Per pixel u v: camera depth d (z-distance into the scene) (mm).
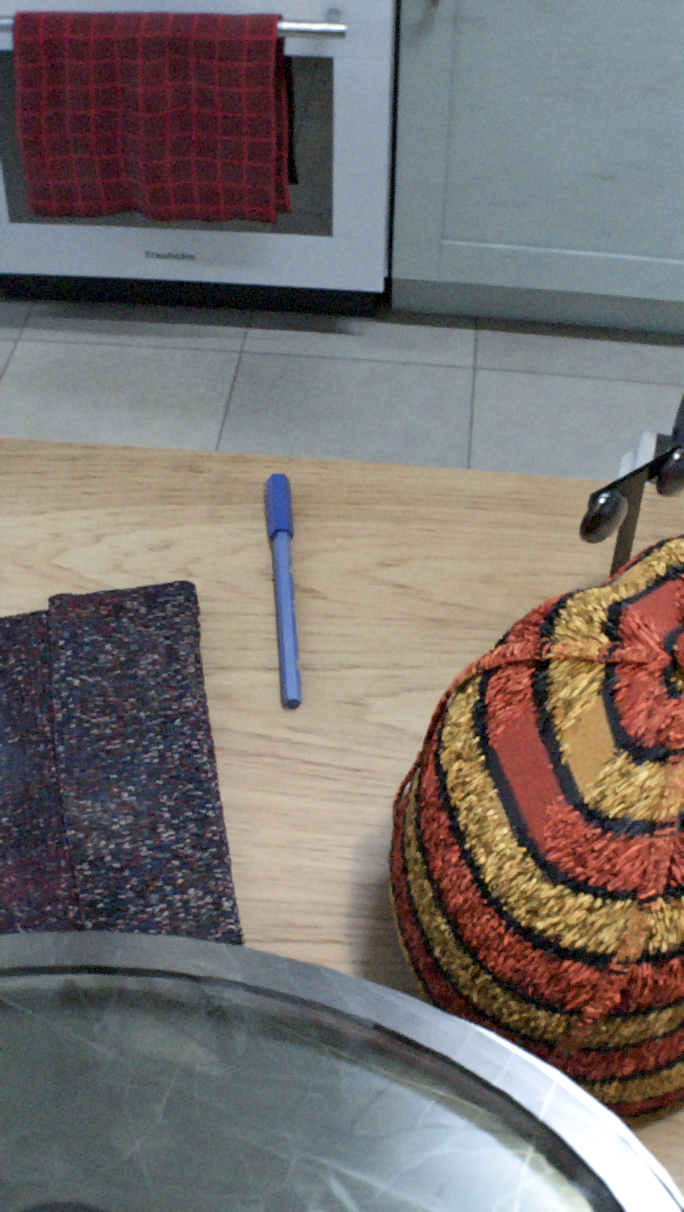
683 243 1949
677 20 1712
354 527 753
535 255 1986
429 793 513
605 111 1820
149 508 763
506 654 508
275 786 642
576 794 478
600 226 1947
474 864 486
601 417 1992
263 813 632
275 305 2150
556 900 462
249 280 2033
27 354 2092
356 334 2120
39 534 750
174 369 2064
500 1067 354
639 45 1745
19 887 586
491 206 1946
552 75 1792
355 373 2056
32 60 1734
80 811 602
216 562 736
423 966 514
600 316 2123
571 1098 349
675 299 2009
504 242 1985
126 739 628
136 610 689
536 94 1815
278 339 2112
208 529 753
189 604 693
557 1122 342
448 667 689
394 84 1858
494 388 2034
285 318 2147
